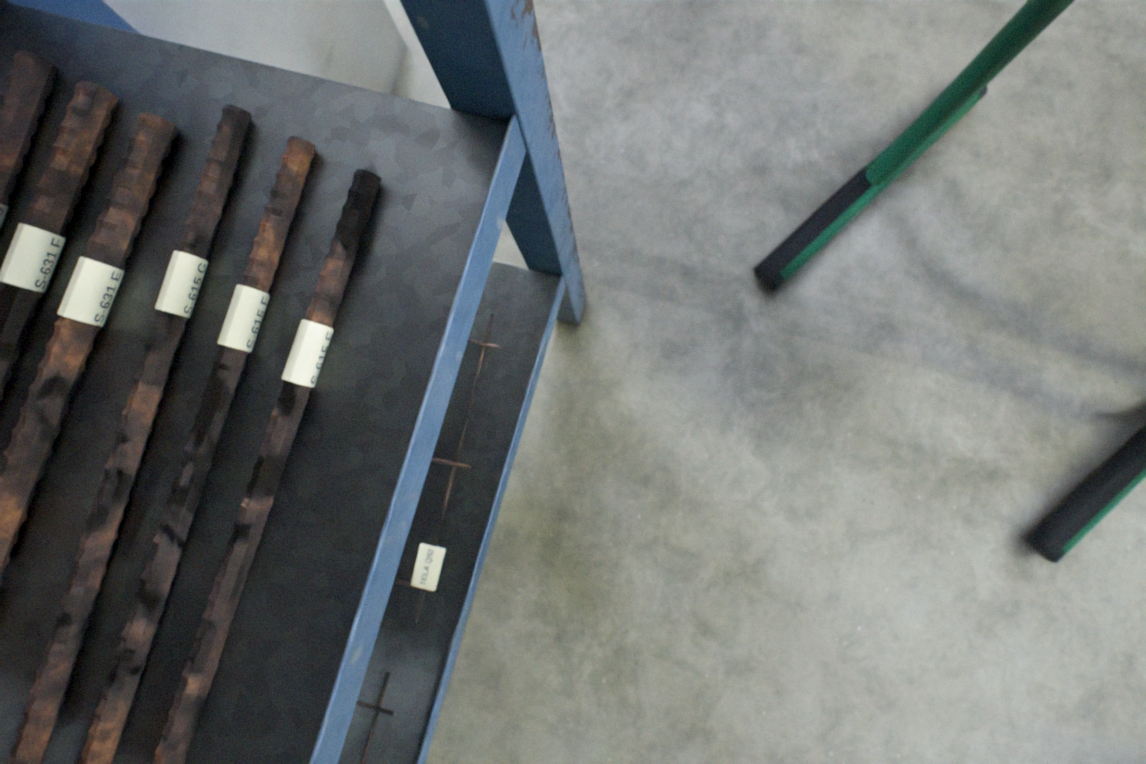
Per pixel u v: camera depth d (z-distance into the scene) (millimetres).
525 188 491
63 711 363
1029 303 1000
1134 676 930
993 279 1008
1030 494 967
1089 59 1039
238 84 401
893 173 992
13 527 365
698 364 1022
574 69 1093
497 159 385
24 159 405
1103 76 1034
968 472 977
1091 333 989
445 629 706
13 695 366
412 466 365
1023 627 947
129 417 364
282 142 395
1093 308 993
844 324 1014
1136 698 926
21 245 374
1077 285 999
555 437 1023
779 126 1059
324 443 371
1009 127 1034
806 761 944
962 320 1004
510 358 737
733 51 1079
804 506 986
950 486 976
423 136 389
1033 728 930
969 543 965
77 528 375
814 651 961
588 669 978
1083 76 1036
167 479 375
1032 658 941
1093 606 944
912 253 1021
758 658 965
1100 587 946
